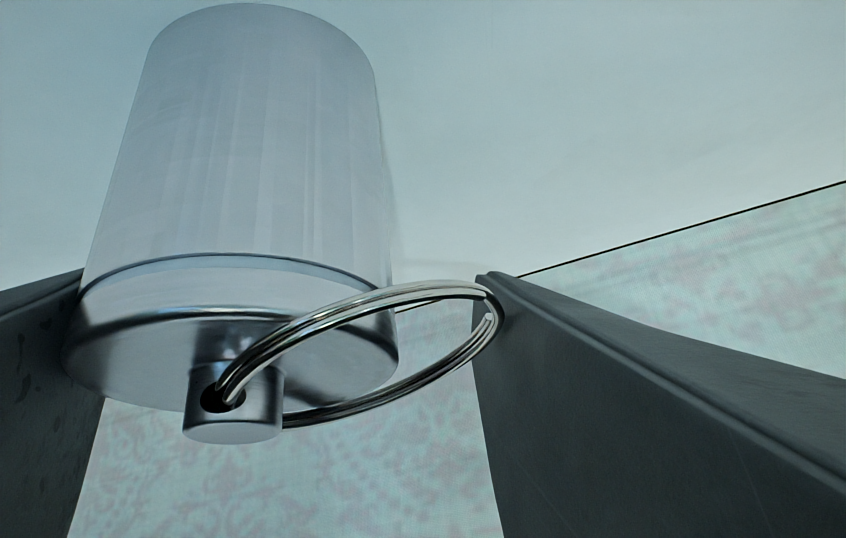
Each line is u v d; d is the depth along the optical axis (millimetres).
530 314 57
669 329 116
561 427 51
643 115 96
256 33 71
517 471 60
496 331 64
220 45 69
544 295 61
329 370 59
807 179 113
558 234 123
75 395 60
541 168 105
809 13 82
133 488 157
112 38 78
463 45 82
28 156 95
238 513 138
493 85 89
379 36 80
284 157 59
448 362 69
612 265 128
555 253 129
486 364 70
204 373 55
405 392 69
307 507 131
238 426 53
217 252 51
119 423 173
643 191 113
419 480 123
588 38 83
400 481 125
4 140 91
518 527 59
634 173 108
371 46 82
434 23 79
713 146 103
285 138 61
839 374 99
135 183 58
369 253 59
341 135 66
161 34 76
